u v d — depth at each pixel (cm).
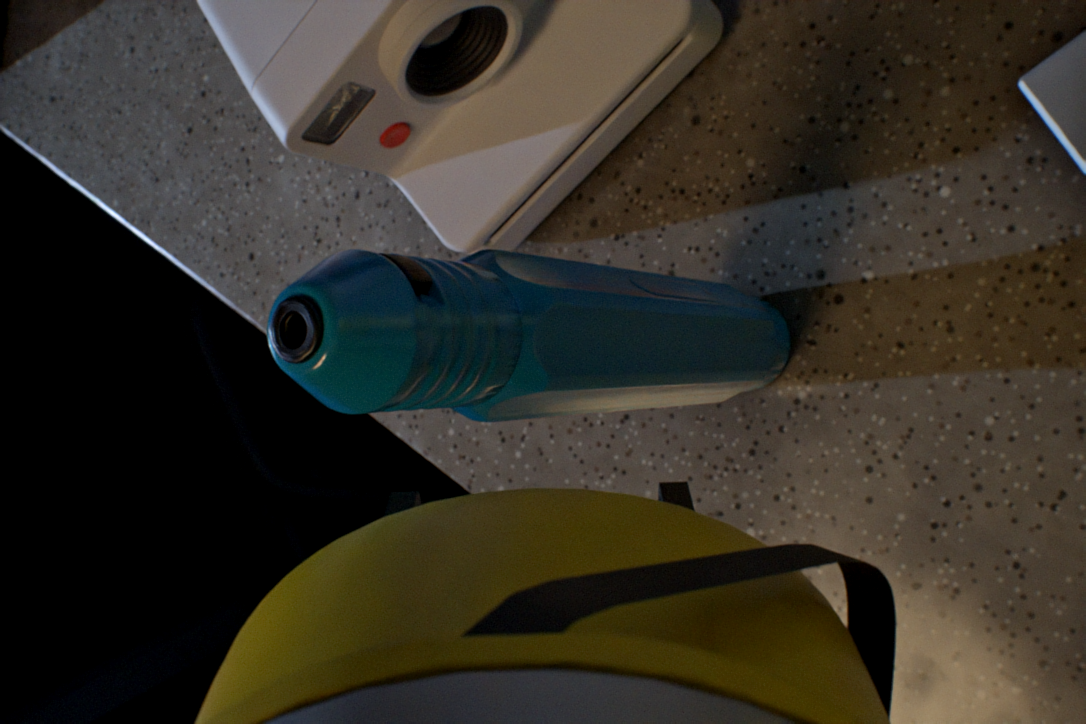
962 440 31.4
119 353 117.1
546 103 34.4
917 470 32.0
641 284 26.6
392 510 15.3
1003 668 30.8
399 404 19.2
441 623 10.0
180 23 48.3
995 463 30.9
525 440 39.1
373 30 30.7
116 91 50.6
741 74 34.7
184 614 114.5
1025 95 30.4
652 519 11.9
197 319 108.6
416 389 18.9
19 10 54.4
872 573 12.3
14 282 205.8
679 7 32.2
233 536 108.1
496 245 37.2
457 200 36.2
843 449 33.1
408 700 7.0
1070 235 29.8
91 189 51.6
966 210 31.2
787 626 10.8
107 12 50.9
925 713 32.0
